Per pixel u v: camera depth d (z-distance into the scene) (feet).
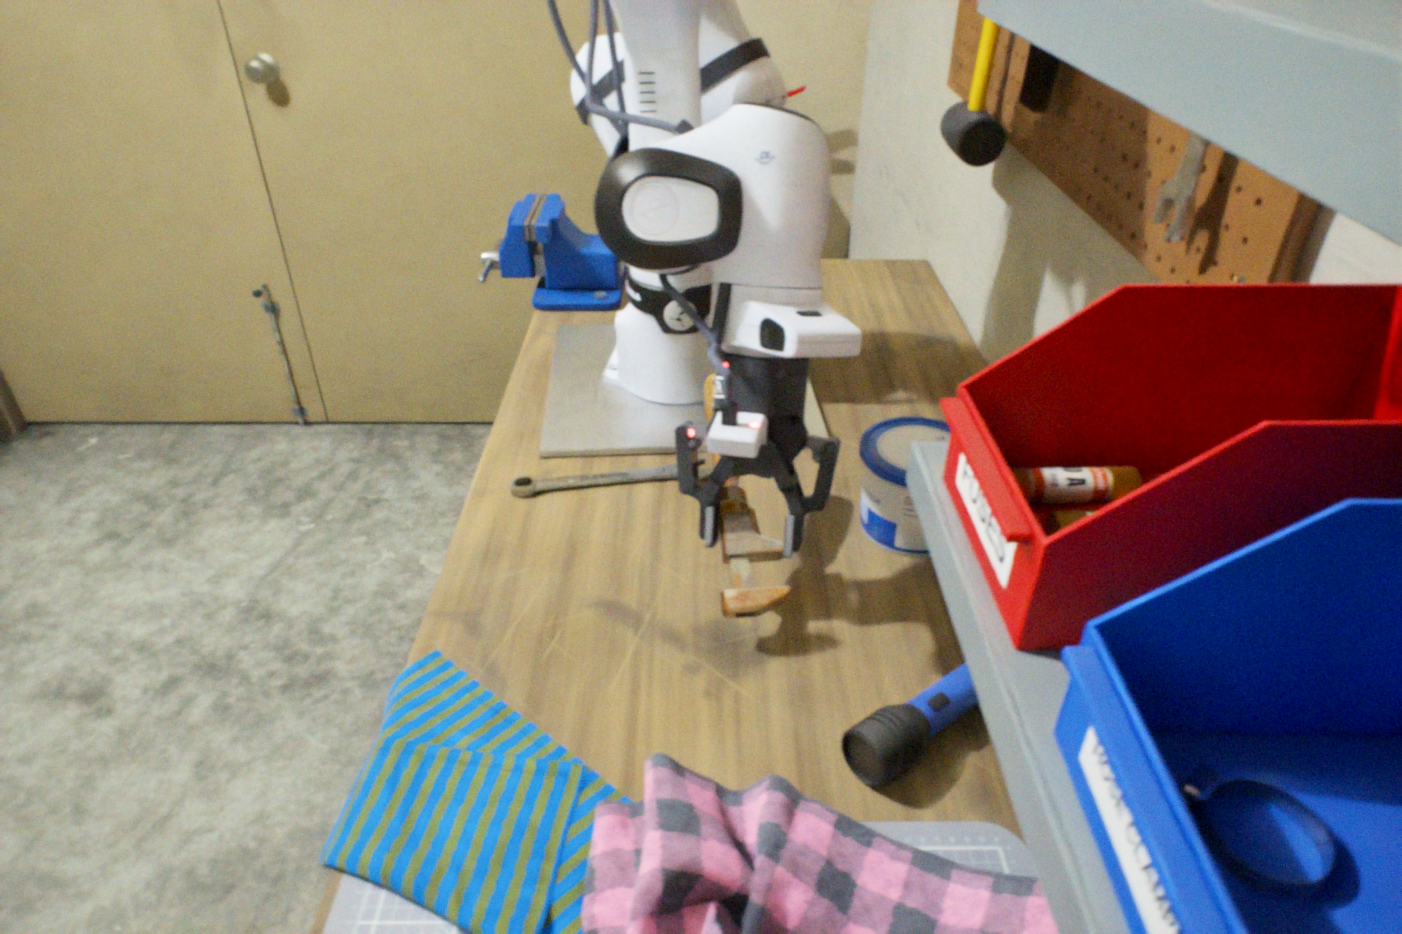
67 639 6.579
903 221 5.599
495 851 1.980
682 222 2.183
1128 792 0.933
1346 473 1.201
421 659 2.468
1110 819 1.056
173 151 7.599
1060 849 1.097
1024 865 1.965
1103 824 1.078
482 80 7.305
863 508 2.903
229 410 8.971
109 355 8.635
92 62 7.218
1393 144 0.571
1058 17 1.103
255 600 6.932
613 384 3.693
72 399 8.895
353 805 2.089
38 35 7.108
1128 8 0.923
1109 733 0.994
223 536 7.583
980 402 1.649
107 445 8.747
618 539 2.913
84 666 6.360
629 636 2.550
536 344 4.079
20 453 8.624
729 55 2.824
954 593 1.551
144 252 8.079
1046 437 1.694
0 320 8.432
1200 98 0.790
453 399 8.915
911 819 2.067
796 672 2.440
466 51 7.186
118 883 5.018
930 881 1.914
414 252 8.091
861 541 2.910
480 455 8.625
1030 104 2.949
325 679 6.268
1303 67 0.656
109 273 8.185
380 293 8.303
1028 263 3.473
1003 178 3.759
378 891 1.910
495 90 7.347
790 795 2.018
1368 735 1.224
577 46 7.170
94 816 5.367
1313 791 1.150
